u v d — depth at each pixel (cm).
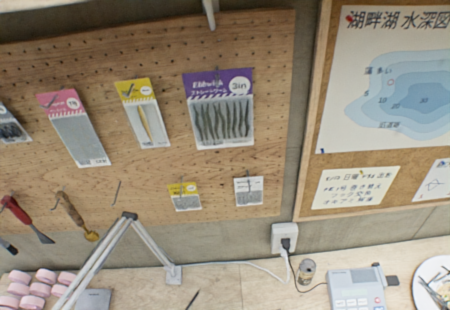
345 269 85.3
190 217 72.0
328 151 59.5
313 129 54.5
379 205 76.0
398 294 83.0
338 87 48.2
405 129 56.1
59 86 43.1
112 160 56.1
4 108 42.0
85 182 60.2
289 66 44.0
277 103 49.0
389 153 61.2
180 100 47.3
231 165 59.4
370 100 50.5
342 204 74.0
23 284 86.1
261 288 88.3
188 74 41.0
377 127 55.4
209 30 39.0
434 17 39.5
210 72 41.0
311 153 59.8
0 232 72.7
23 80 41.6
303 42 43.5
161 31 38.6
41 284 85.2
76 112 43.9
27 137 47.5
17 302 84.1
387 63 45.0
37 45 37.9
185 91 43.2
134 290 89.6
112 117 48.6
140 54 40.8
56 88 43.3
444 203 77.5
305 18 40.6
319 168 63.3
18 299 88.2
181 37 39.5
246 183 59.6
